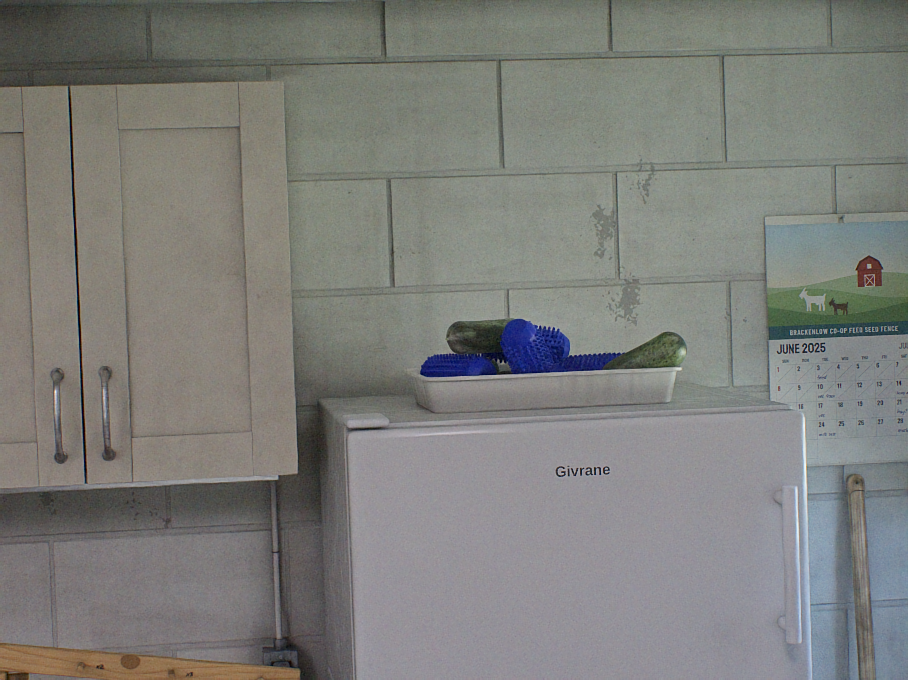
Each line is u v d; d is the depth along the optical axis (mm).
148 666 2919
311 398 3338
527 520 2715
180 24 3285
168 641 3319
